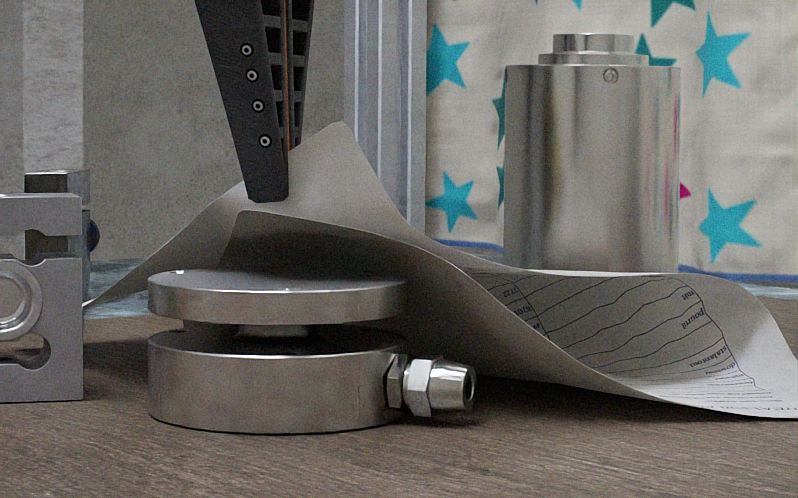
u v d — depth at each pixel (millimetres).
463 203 1199
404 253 547
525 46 1118
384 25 1150
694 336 631
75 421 531
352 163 536
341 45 4445
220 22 526
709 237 991
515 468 469
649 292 636
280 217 533
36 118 2569
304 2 563
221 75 533
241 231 552
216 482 448
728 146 980
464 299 551
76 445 494
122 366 642
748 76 974
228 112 537
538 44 1097
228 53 529
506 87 794
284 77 541
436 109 1207
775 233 978
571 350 648
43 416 538
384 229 541
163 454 483
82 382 567
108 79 4046
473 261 556
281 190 540
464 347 583
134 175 4106
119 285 603
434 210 1213
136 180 4110
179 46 4156
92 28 4011
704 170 997
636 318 641
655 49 1042
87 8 3999
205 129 4217
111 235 4079
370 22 1156
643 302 639
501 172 1153
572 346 649
